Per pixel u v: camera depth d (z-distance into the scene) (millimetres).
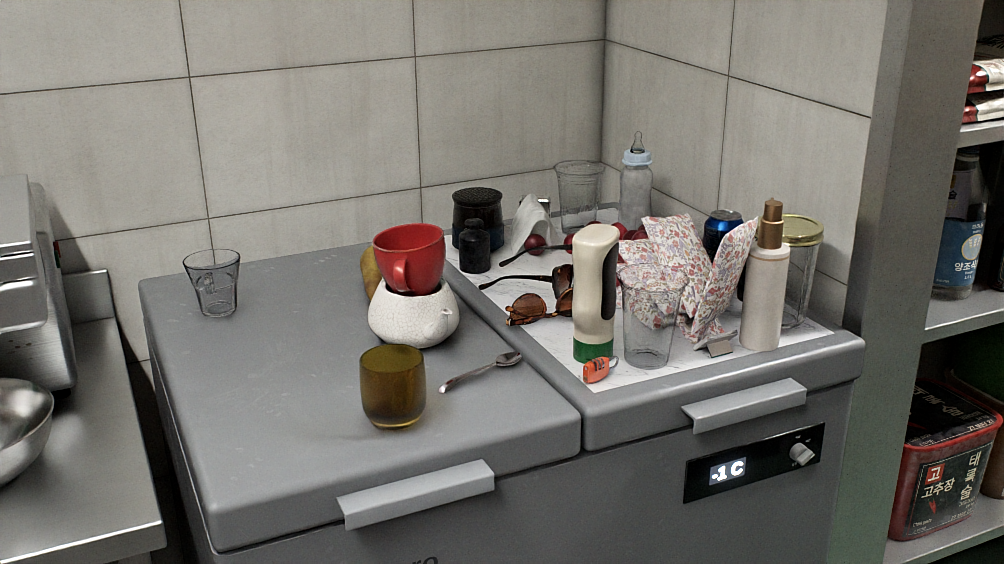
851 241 1419
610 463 1271
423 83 1817
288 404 1239
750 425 1357
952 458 2151
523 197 1801
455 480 1133
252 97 1695
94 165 1626
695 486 1350
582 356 1326
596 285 1270
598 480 1273
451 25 1800
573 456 1251
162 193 1689
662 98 1796
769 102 1529
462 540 1213
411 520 1168
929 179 1371
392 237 1396
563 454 1225
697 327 1311
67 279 1659
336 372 1316
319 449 1144
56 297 1382
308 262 1677
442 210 1928
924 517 2197
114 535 1165
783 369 1338
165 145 1662
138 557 1223
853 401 1474
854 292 1428
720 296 1301
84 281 1672
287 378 1302
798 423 1398
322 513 1105
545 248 1624
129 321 1745
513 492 1219
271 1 1651
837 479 1482
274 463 1118
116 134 1623
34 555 1131
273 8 1657
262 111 1711
